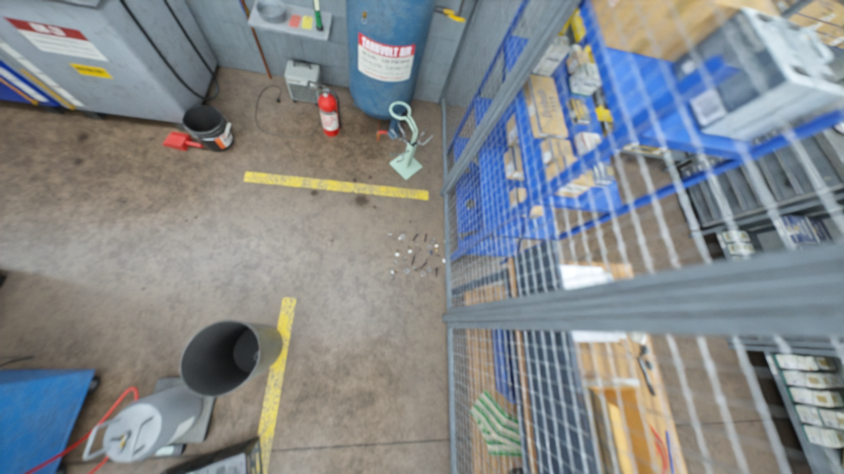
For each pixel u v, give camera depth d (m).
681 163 2.717
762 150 0.742
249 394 1.549
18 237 1.593
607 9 0.816
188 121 1.842
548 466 0.863
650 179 2.820
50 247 1.606
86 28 1.311
